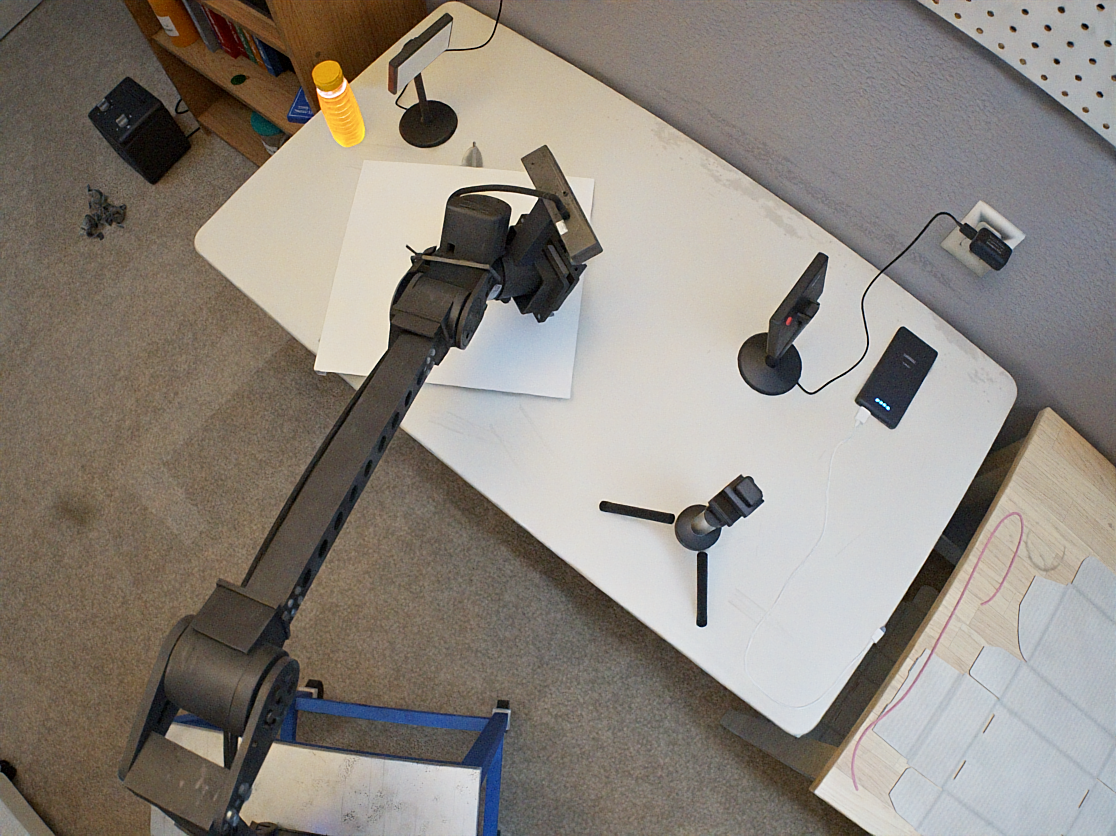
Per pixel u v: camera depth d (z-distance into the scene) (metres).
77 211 1.935
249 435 1.751
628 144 1.105
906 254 0.996
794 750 1.073
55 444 1.747
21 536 1.681
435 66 1.150
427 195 1.059
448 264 0.750
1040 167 0.712
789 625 0.916
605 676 1.601
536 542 1.681
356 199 1.059
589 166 1.094
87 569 1.661
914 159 0.847
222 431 1.754
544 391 0.978
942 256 0.945
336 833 0.857
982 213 0.825
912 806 0.844
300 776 0.877
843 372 1.006
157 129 1.809
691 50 0.962
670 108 1.100
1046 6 0.540
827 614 0.919
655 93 1.093
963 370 1.006
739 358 1.004
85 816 1.493
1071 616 0.905
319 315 1.033
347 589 1.654
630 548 0.945
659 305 1.033
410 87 1.139
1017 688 0.881
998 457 1.118
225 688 0.452
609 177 1.089
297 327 1.028
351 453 0.603
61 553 1.670
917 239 0.919
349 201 1.082
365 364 0.989
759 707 0.889
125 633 1.620
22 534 1.682
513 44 1.161
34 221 1.931
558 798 1.529
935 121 0.775
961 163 0.796
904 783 0.853
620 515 0.956
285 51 1.131
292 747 0.887
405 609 1.642
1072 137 0.650
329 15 1.091
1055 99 0.631
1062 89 0.594
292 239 1.066
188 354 1.809
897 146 0.850
